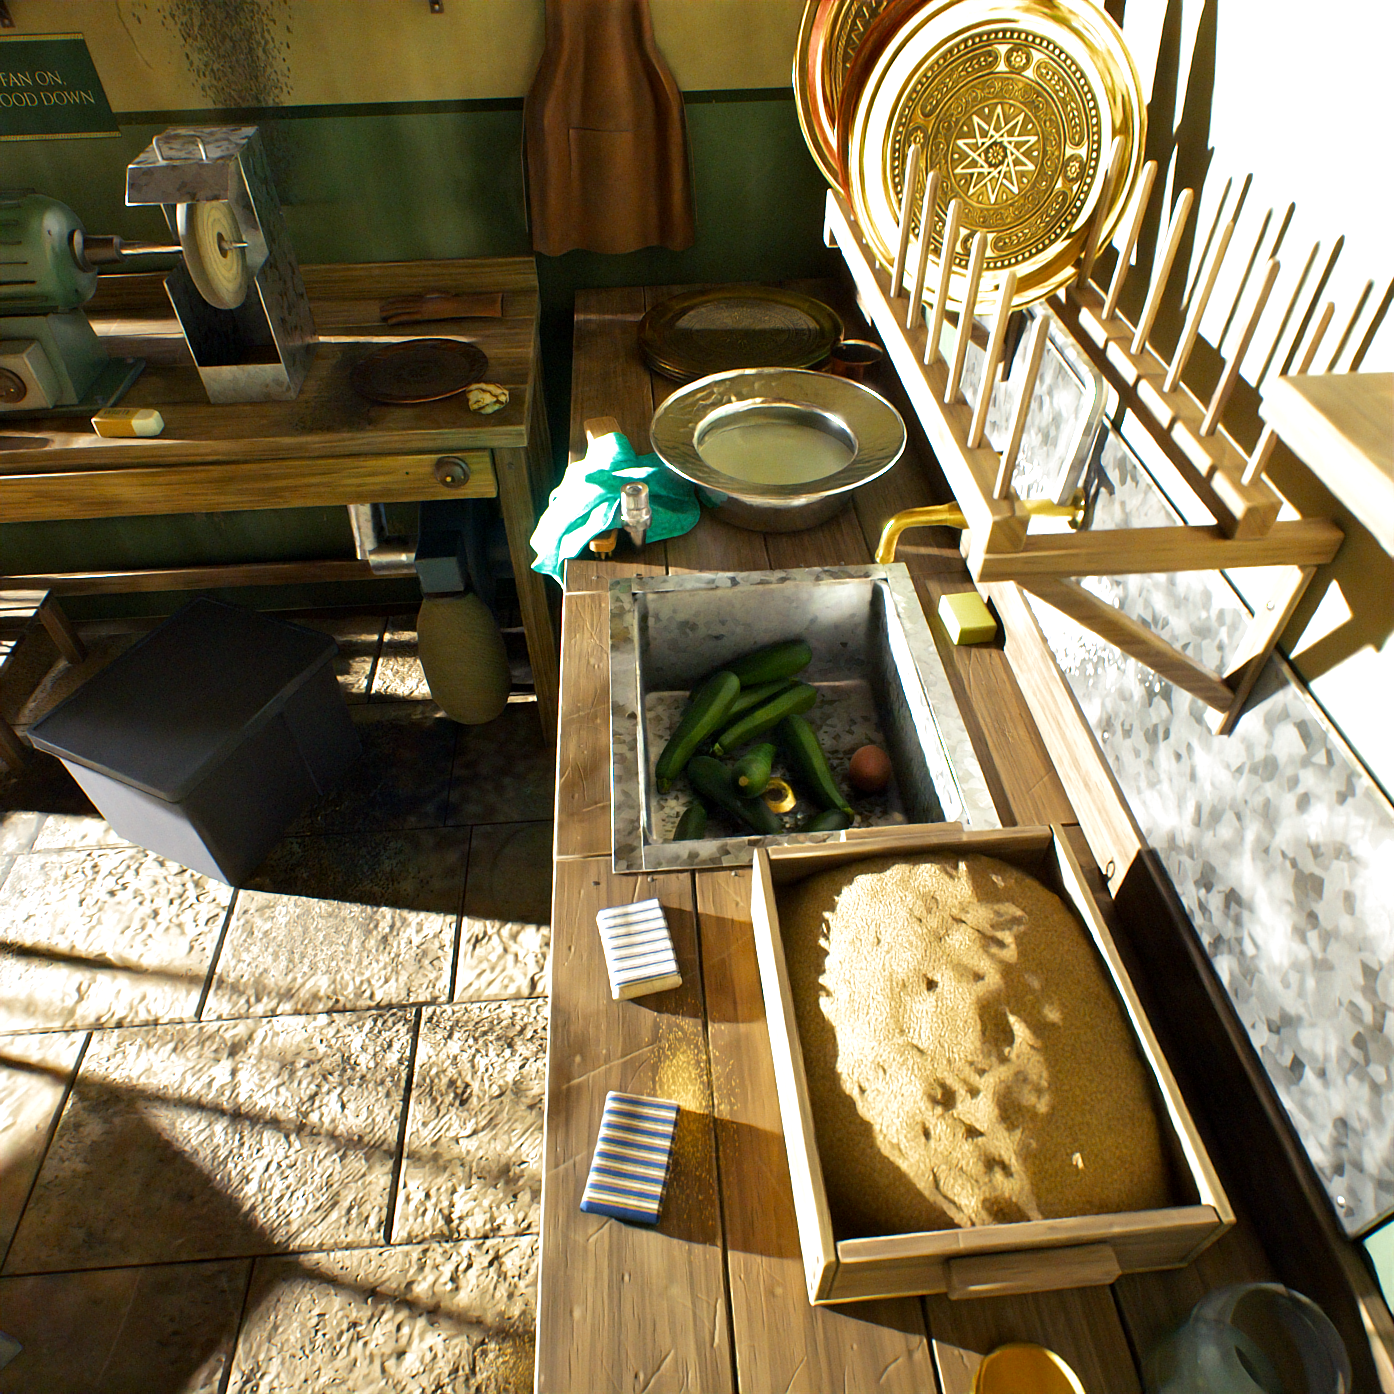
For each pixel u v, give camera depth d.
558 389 2.313
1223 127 0.781
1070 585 0.689
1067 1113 0.750
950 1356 0.735
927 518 1.046
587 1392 0.722
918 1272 0.716
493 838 2.156
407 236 2.049
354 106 1.876
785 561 1.431
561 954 0.980
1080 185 0.863
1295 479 0.721
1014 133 0.845
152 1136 1.711
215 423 1.744
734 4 1.804
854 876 0.922
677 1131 0.855
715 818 1.345
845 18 0.957
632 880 1.041
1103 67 0.828
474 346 1.919
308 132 1.902
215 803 1.936
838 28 0.960
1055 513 1.049
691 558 1.440
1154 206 0.890
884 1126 0.752
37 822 2.208
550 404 2.339
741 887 1.033
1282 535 0.667
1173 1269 0.773
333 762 2.245
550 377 2.291
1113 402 0.989
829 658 1.491
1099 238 0.855
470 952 1.957
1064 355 1.019
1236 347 0.658
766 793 1.375
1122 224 0.950
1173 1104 0.755
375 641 2.628
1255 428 0.764
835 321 1.912
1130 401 0.784
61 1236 1.599
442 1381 1.450
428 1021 1.854
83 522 2.478
